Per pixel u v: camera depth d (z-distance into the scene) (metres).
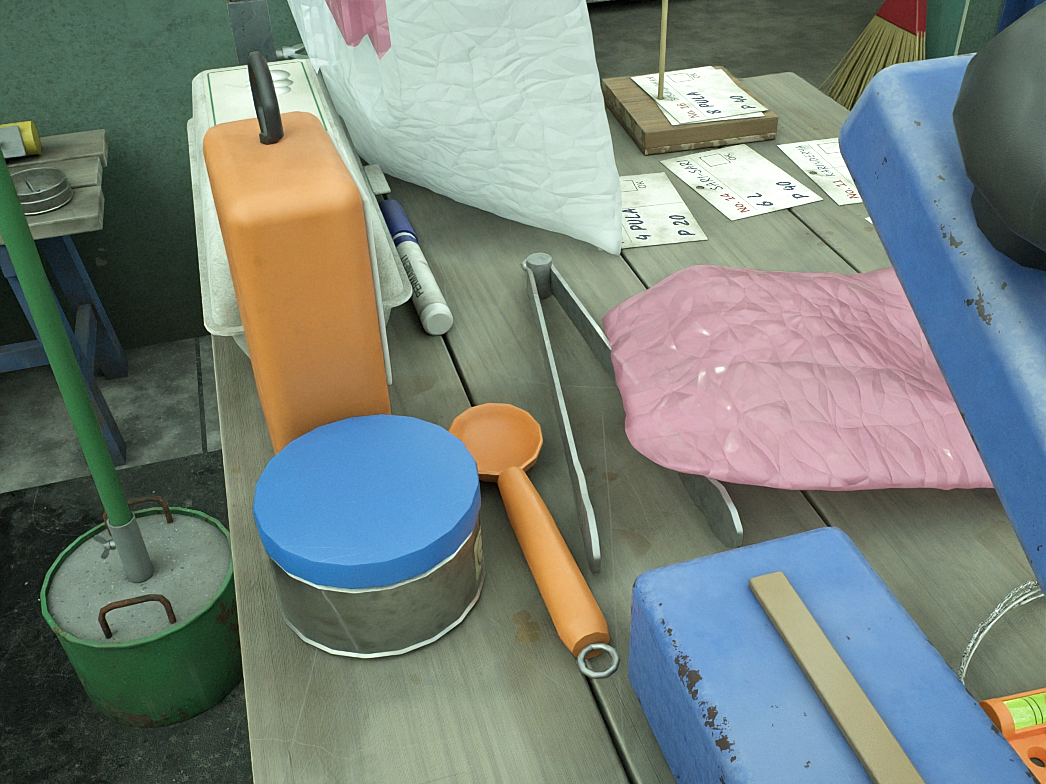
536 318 0.557
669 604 0.327
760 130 0.754
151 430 1.695
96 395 1.566
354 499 0.383
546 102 0.576
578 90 0.567
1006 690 0.371
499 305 0.589
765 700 0.297
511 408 0.483
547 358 0.517
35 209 1.377
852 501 0.452
